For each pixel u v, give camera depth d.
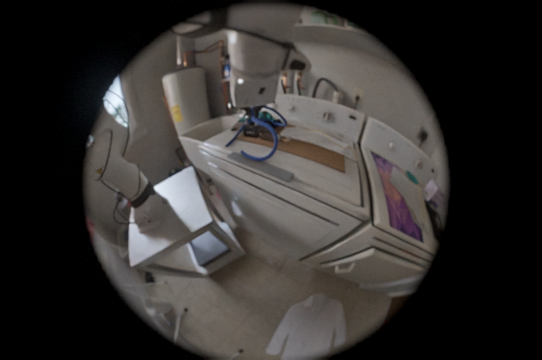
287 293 0.663
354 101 0.497
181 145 1.177
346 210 0.234
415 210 0.173
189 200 0.390
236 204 0.626
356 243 0.279
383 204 0.217
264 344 0.292
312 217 0.328
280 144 0.382
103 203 0.380
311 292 0.645
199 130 0.916
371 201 0.257
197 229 0.314
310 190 0.265
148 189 0.263
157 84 0.568
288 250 0.712
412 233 0.129
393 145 0.346
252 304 0.595
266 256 0.907
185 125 0.891
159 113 0.812
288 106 0.621
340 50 0.282
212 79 0.907
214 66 0.761
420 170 0.264
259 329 0.417
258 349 0.245
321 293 0.622
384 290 0.351
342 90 0.498
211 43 0.514
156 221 0.300
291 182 0.285
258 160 0.315
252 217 0.620
